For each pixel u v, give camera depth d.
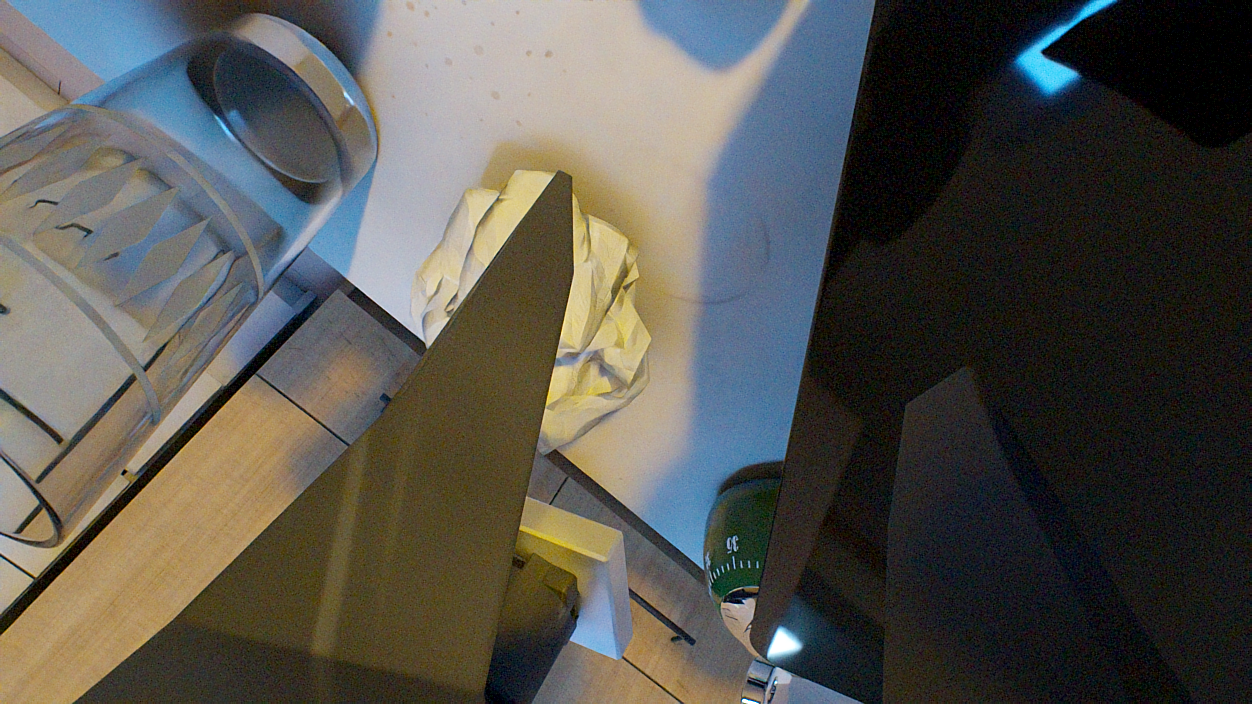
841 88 0.235
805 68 0.235
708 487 0.376
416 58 0.287
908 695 0.112
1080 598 0.097
